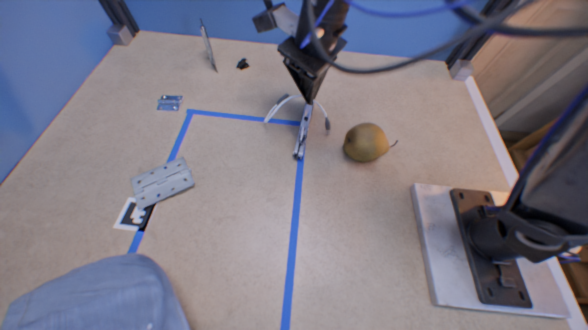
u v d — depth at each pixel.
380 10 0.543
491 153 0.489
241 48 0.624
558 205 0.234
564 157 0.209
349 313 0.329
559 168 0.214
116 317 0.289
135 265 0.329
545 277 0.351
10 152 0.407
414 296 0.345
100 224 0.373
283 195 0.415
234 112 0.508
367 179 0.441
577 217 0.229
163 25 0.622
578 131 0.196
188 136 0.469
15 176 0.406
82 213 0.380
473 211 0.389
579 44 1.022
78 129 0.464
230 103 0.521
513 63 1.128
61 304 0.313
